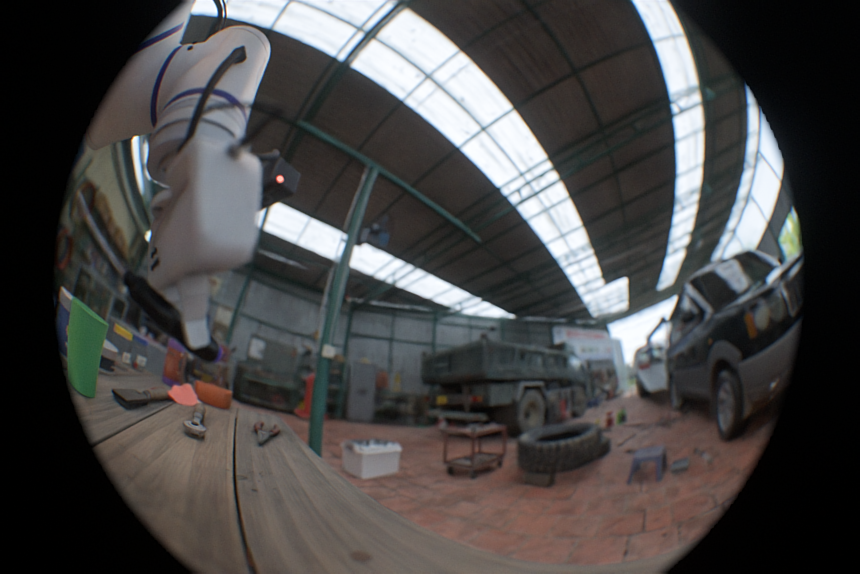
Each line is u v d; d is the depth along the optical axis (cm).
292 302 603.0
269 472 16.6
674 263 564.5
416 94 233.8
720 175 191.0
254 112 208.8
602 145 270.0
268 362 487.0
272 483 14.2
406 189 309.4
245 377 394.8
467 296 754.6
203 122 7.9
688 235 388.9
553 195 381.6
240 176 8.6
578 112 228.7
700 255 506.4
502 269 617.2
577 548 35.9
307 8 96.1
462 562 6.9
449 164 336.9
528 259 571.4
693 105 93.9
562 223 447.9
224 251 7.9
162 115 5.0
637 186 324.0
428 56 186.0
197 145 5.8
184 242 6.9
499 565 6.0
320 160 311.2
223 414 32.6
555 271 532.0
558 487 115.9
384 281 657.4
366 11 120.8
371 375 614.6
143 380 18.9
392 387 669.1
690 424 106.4
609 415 291.2
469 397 380.3
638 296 835.5
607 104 202.2
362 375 606.4
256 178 9.7
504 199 378.6
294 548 5.6
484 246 509.1
